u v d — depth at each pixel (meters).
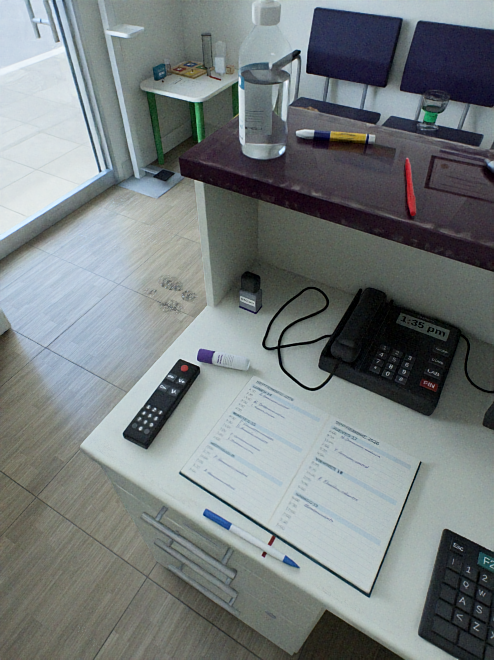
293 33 2.368
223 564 0.632
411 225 0.524
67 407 1.610
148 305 1.965
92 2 2.089
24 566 1.254
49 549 1.284
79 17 2.060
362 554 0.565
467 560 0.555
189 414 0.717
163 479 0.643
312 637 1.137
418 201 0.557
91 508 1.363
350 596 0.541
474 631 0.502
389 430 0.695
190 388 0.751
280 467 0.645
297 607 0.695
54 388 1.667
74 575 1.238
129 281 2.075
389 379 0.712
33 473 1.440
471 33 1.938
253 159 0.635
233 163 0.627
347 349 0.718
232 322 0.854
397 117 2.260
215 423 0.705
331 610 0.543
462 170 0.610
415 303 0.842
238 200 0.799
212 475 0.637
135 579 1.230
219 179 0.629
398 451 0.661
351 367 0.730
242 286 0.836
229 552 0.642
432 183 0.587
